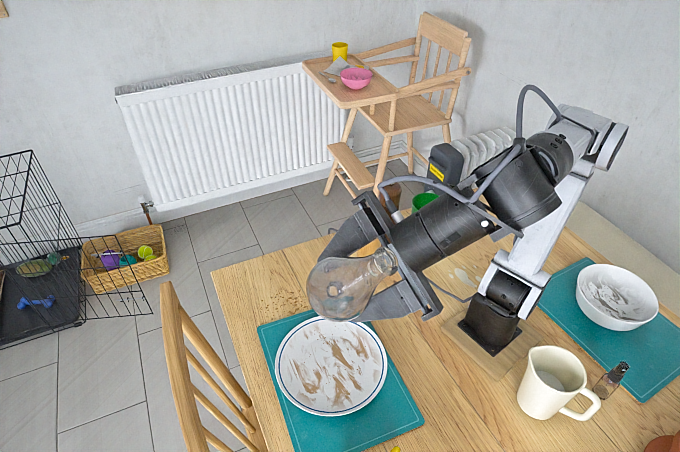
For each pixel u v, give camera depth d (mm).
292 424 686
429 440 672
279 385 716
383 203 918
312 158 2225
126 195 2034
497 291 711
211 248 2058
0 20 1418
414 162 2494
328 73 1746
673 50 1103
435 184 404
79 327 1713
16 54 1499
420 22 1848
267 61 1878
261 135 2008
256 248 2059
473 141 1651
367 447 659
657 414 696
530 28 1508
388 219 465
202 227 2172
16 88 1564
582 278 858
